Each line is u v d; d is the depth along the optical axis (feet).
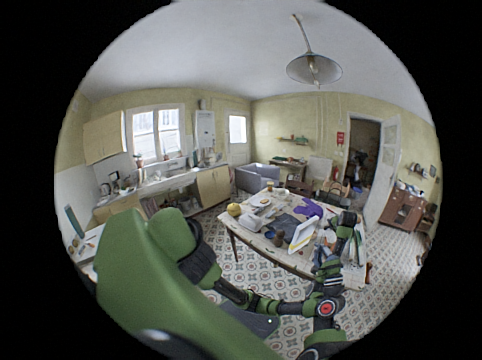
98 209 1.477
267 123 8.947
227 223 2.434
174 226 0.499
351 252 1.127
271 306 0.698
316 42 1.076
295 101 6.567
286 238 1.887
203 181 5.881
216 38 1.386
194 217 6.042
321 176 6.720
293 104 6.778
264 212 2.800
